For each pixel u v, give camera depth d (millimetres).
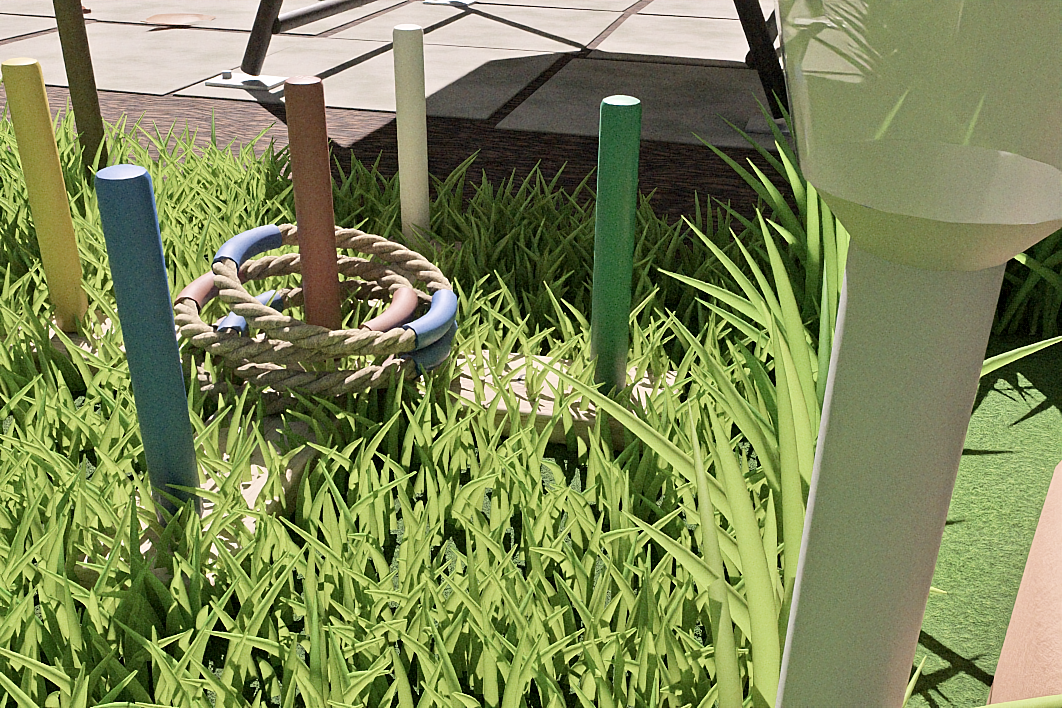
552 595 430
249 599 409
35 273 673
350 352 541
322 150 561
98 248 692
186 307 579
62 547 433
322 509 518
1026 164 123
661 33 1722
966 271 142
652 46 1618
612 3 2009
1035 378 654
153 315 420
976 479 551
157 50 1538
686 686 387
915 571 166
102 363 580
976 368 151
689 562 329
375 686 400
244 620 411
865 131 129
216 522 437
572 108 1254
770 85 1153
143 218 403
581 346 600
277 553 439
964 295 143
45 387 525
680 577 421
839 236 547
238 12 1856
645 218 811
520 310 734
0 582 400
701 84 1381
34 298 666
